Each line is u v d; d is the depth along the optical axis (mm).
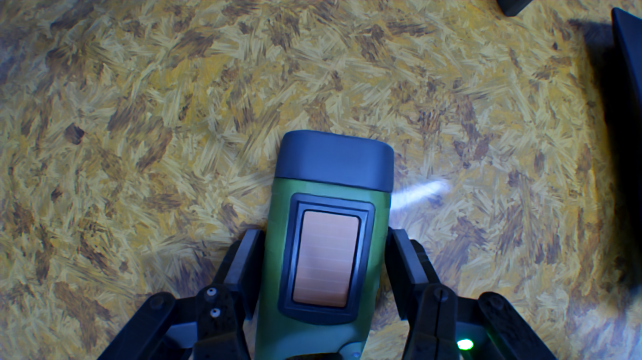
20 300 120
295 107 129
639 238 130
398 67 131
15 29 129
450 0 134
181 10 131
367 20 132
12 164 125
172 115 128
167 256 125
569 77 134
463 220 128
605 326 127
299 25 131
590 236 129
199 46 130
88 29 130
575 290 128
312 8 132
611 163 132
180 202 126
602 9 139
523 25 135
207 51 130
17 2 130
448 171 129
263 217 127
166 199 126
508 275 127
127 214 125
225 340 55
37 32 129
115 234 125
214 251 125
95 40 129
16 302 120
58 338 120
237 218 126
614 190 131
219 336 58
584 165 131
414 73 131
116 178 126
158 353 70
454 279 127
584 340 126
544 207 130
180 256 125
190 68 129
